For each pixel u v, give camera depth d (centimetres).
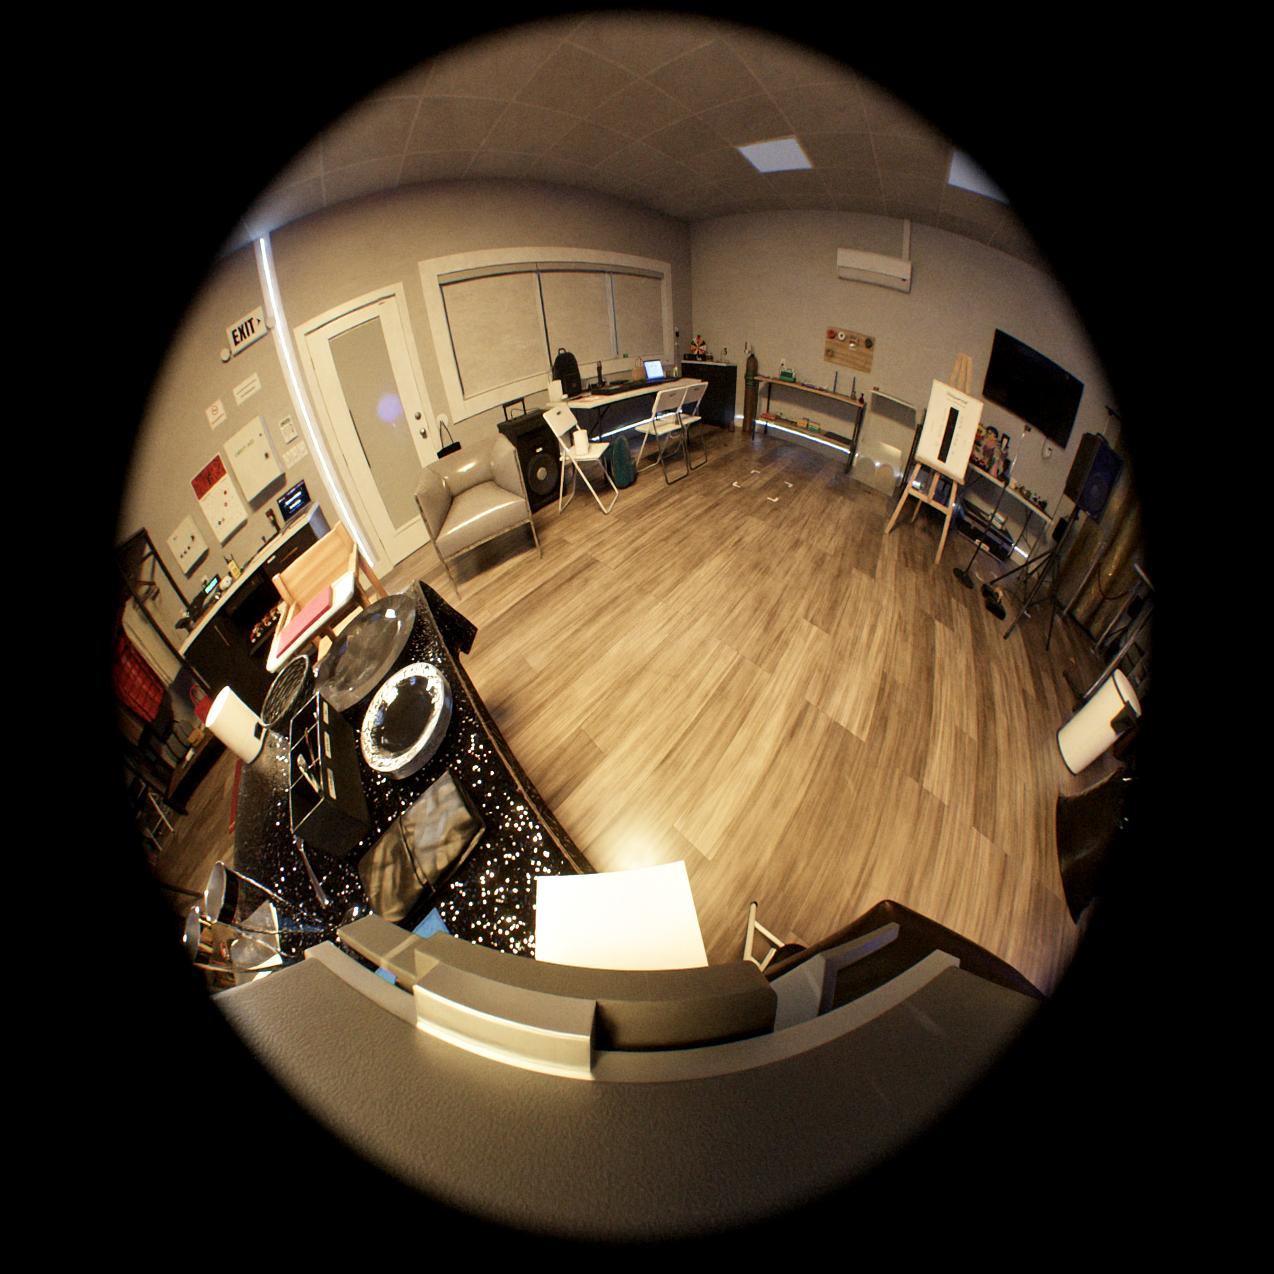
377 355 146.0
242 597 96.8
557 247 194.4
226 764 94.1
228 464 78.9
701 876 84.1
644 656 146.1
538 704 133.0
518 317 217.7
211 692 82.4
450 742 41.3
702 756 111.9
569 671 143.9
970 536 198.6
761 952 64.9
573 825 98.6
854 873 73.3
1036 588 93.4
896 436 254.1
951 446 134.4
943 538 166.0
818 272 210.0
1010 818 57.3
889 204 90.8
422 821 30.7
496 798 35.7
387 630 57.9
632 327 312.0
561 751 117.8
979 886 49.2
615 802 103.4
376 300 120.2
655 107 64.1
